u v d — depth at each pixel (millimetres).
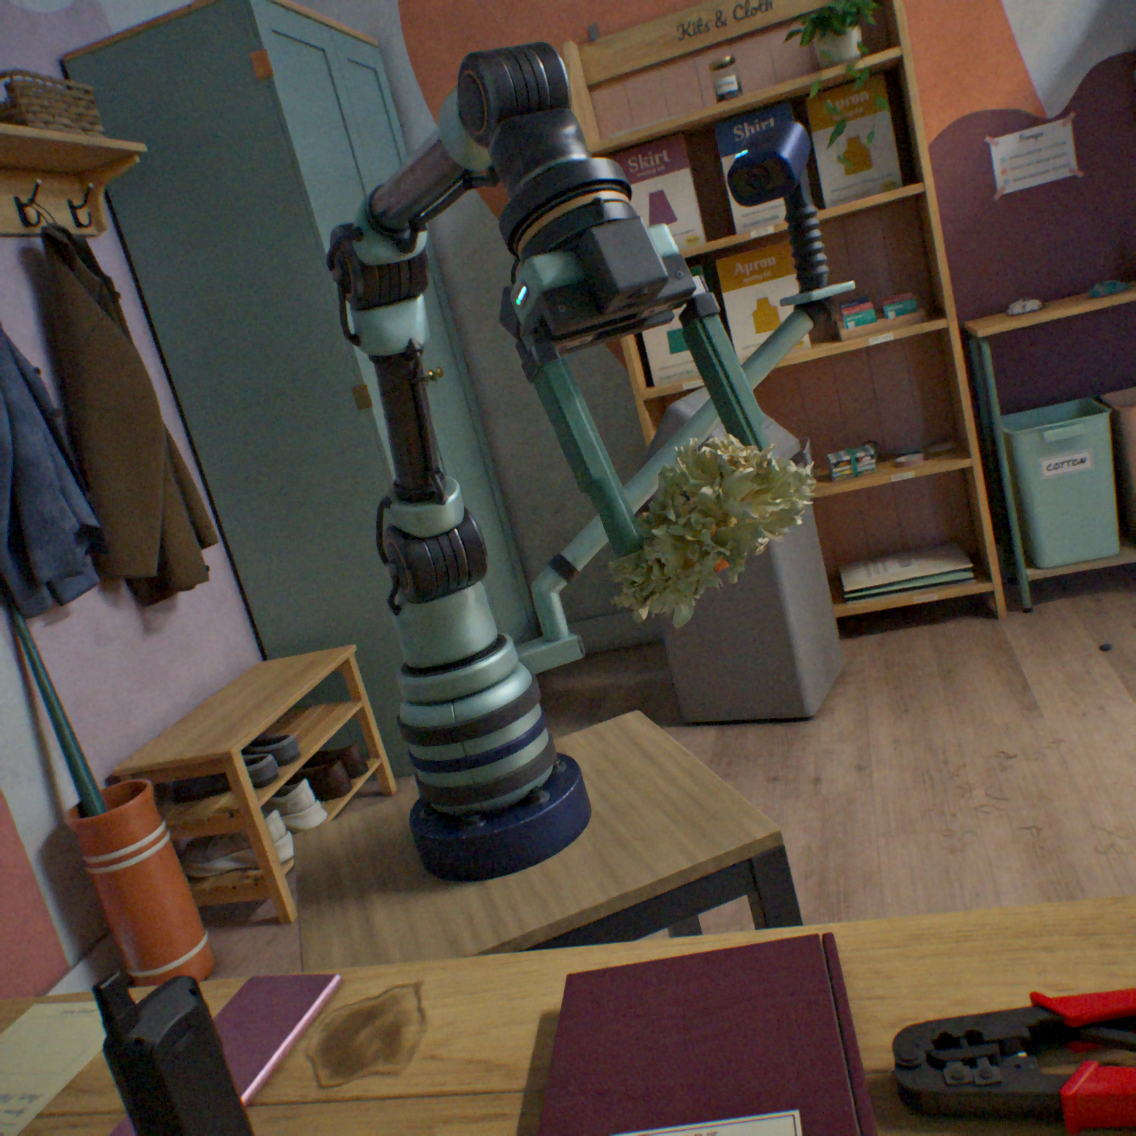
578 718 3144
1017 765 2235
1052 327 3096
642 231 511
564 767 1063
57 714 2201
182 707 2690
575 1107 520
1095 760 2174
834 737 2584
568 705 3269
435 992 674
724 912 2000
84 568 2303
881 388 3223
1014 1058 480
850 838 2132
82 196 2656
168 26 2599
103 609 2487
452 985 676
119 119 2694
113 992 499
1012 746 2317
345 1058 632
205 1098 525
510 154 536
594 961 661
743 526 486
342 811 2935
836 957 578
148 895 2158
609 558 3601
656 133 2885
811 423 3298
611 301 506
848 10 2658
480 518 3385
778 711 2732
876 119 2880
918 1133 474
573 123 541
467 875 988
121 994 502
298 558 2937
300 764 2550
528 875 971
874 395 3234
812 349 2989
